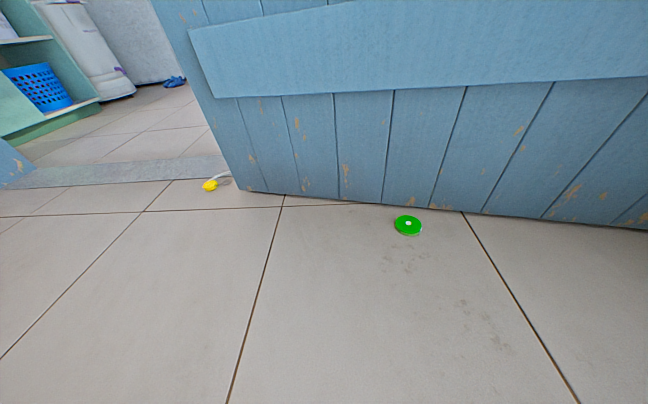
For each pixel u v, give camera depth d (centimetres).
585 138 29.0
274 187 53.2
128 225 54.3
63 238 53.6
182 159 79.3
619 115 26.5
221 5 30.4
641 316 27.5
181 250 45.7
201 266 42.0
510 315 29.4
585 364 24.8
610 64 22.8
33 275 45.6
